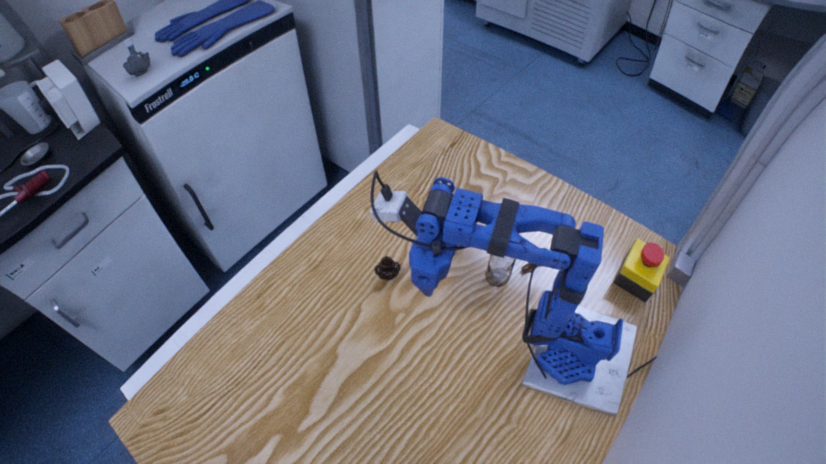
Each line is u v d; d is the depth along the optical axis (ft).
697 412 1.067
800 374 0.703
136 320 4.057
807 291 0.823
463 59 8.112
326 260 2.375
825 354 0.673
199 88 3.569
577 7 7.075
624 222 2.487
